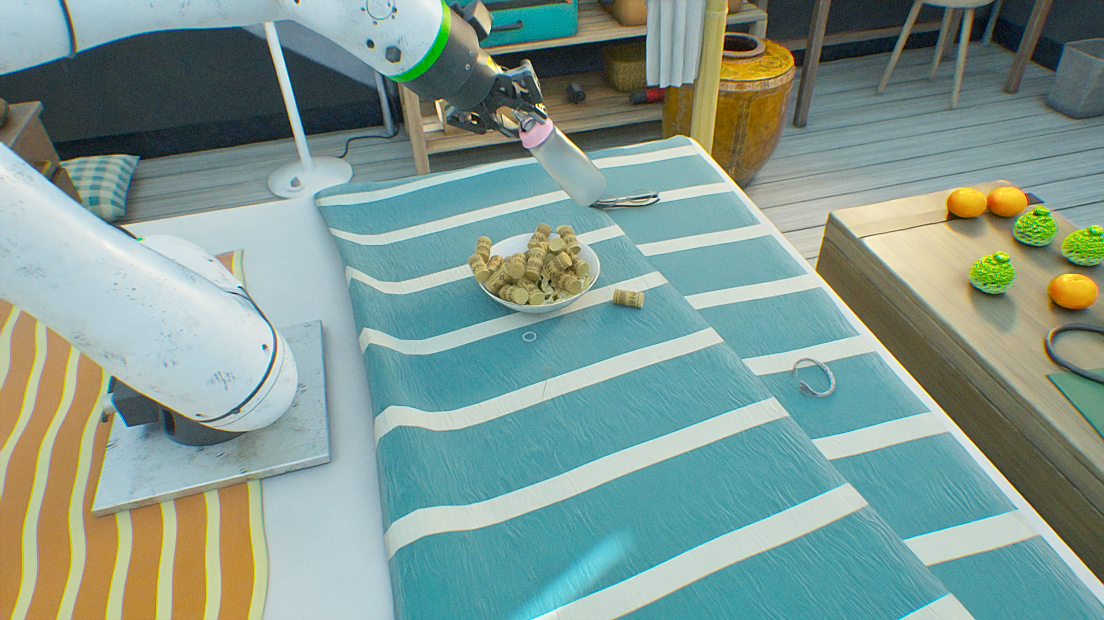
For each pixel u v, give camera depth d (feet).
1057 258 4.629
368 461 3.107
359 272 3.892
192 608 2.610
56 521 2.914
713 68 5.214
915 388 3.336
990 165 8.480
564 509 2.871
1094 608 2.503
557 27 7.781
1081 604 2.515
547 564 2.689
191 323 2.196
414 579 2.585
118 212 7.877
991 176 8.290
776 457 3.033
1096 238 4.436
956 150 8.811
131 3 2.267
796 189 8.209
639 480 2.968
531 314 3.799
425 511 2.768
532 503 2.896
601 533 2.784
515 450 3.105
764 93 7.141
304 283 4.095
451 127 8.401
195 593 2.655
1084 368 3.879
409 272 4.114
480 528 2.797
